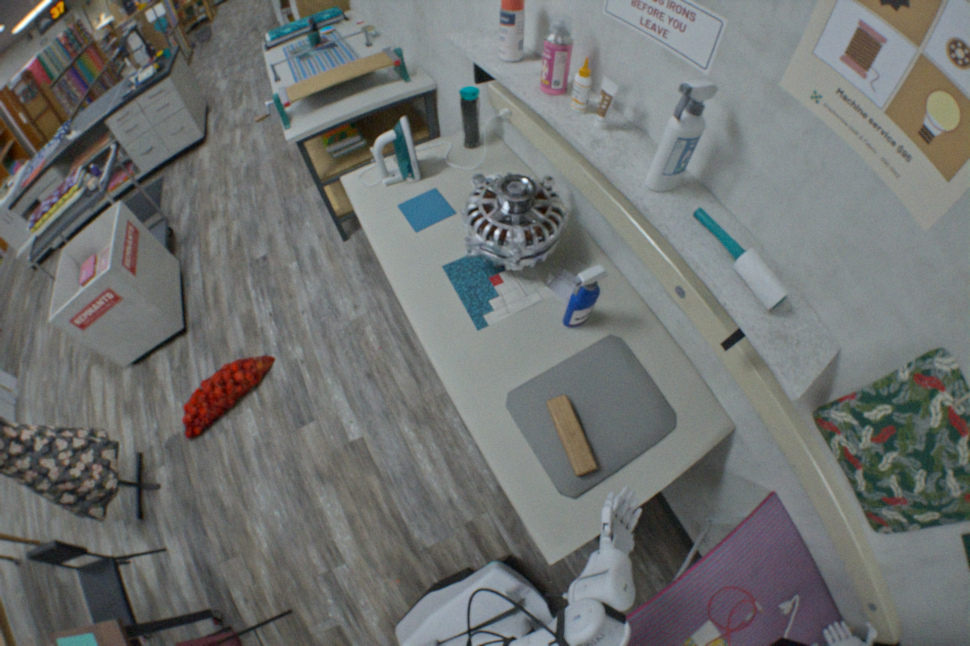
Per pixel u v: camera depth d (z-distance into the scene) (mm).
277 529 1556
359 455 1744
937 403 336
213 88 3450
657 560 1532
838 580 664
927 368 350
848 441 536
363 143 1963
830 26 300
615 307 1087
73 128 1927
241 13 5033
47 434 898
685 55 562
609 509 656
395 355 1974
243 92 3294
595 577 560
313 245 2287
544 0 778
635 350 1030
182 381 1865
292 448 1741
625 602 505
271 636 1300
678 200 680
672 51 581
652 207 668
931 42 175
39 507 1315
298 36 2112
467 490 1689
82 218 2378
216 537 1499
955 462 302
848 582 626
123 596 921
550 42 704
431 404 1865
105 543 1350
